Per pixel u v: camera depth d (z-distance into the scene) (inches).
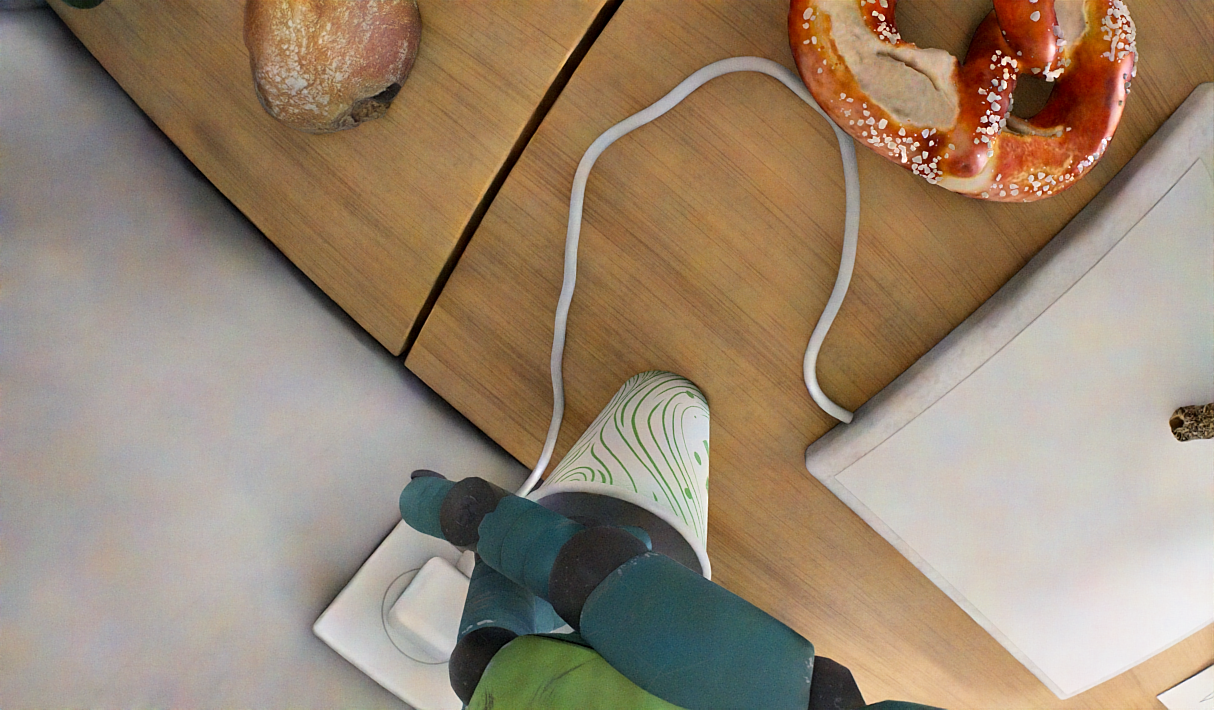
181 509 7.26
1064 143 5.21
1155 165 4.96
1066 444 7.25
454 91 8.80
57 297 7.55
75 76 10.99
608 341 10.25
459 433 12.77
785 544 11.27
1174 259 5.30
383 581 8.57
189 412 8.46
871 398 8.84
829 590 11.54
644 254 9.20
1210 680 8.71
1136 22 4.61
